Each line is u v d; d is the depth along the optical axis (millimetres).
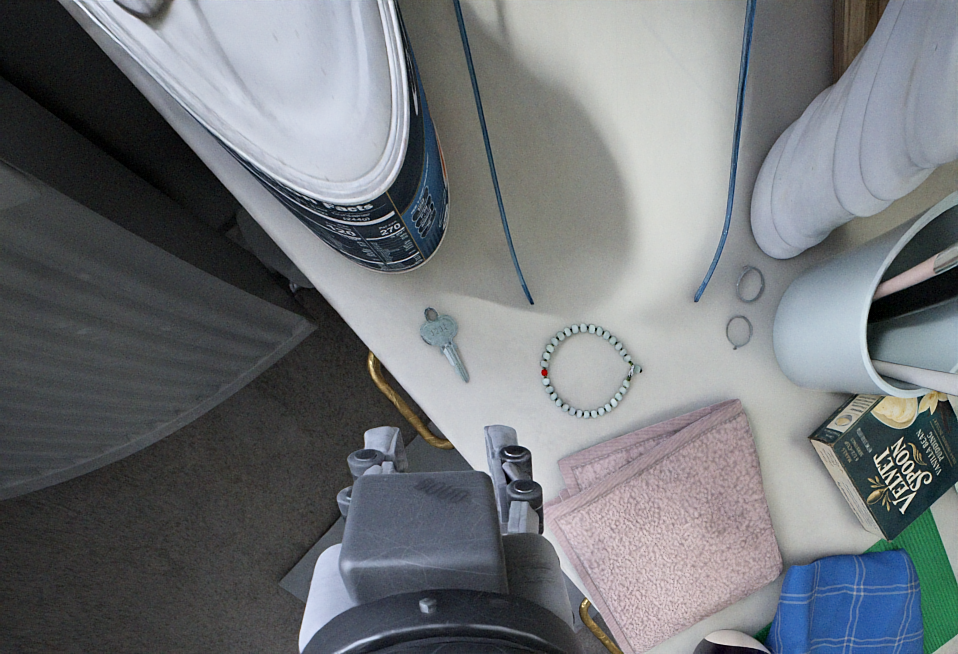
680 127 297
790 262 338
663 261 319
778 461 399
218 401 785
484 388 326
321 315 878
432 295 298
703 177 307
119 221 465
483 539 108
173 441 914
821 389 353
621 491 357
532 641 111
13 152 424
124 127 632
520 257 300
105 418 678
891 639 473
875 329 362
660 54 287
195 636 1058
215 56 186
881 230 345
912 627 474
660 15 284
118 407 682
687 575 401
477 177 283
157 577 997
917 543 467
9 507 932
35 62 580
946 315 308
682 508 375
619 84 286
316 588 123
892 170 237
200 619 1045
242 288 586
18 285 483
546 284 309
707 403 366
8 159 411
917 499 406
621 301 323
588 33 279
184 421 784
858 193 251
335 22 187
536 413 341
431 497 116
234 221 761
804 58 304
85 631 1021
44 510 936
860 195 252
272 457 949
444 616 103
